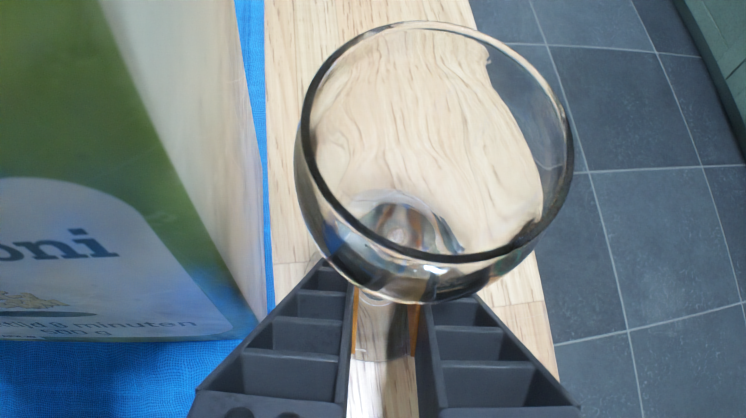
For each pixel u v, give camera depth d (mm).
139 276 97
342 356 100
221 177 94
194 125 70
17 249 77
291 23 230
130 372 166
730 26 1269
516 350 107
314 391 102
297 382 101
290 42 226
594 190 1241
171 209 69
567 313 1115
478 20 1405
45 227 70
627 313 1129
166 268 93
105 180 59
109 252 83
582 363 1075
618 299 1140
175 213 71
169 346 172
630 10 1520
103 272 92
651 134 1332
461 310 125
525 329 189
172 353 171
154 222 73
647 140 1322
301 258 190
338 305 125
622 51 1438
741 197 1298
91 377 163
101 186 60
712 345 1120
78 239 76
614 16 1495
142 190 63
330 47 227
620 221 1217
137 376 166
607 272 1162
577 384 1056
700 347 1115
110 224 72
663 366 1088
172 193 65
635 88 1388
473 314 126
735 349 1121
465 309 125
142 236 77
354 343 131
